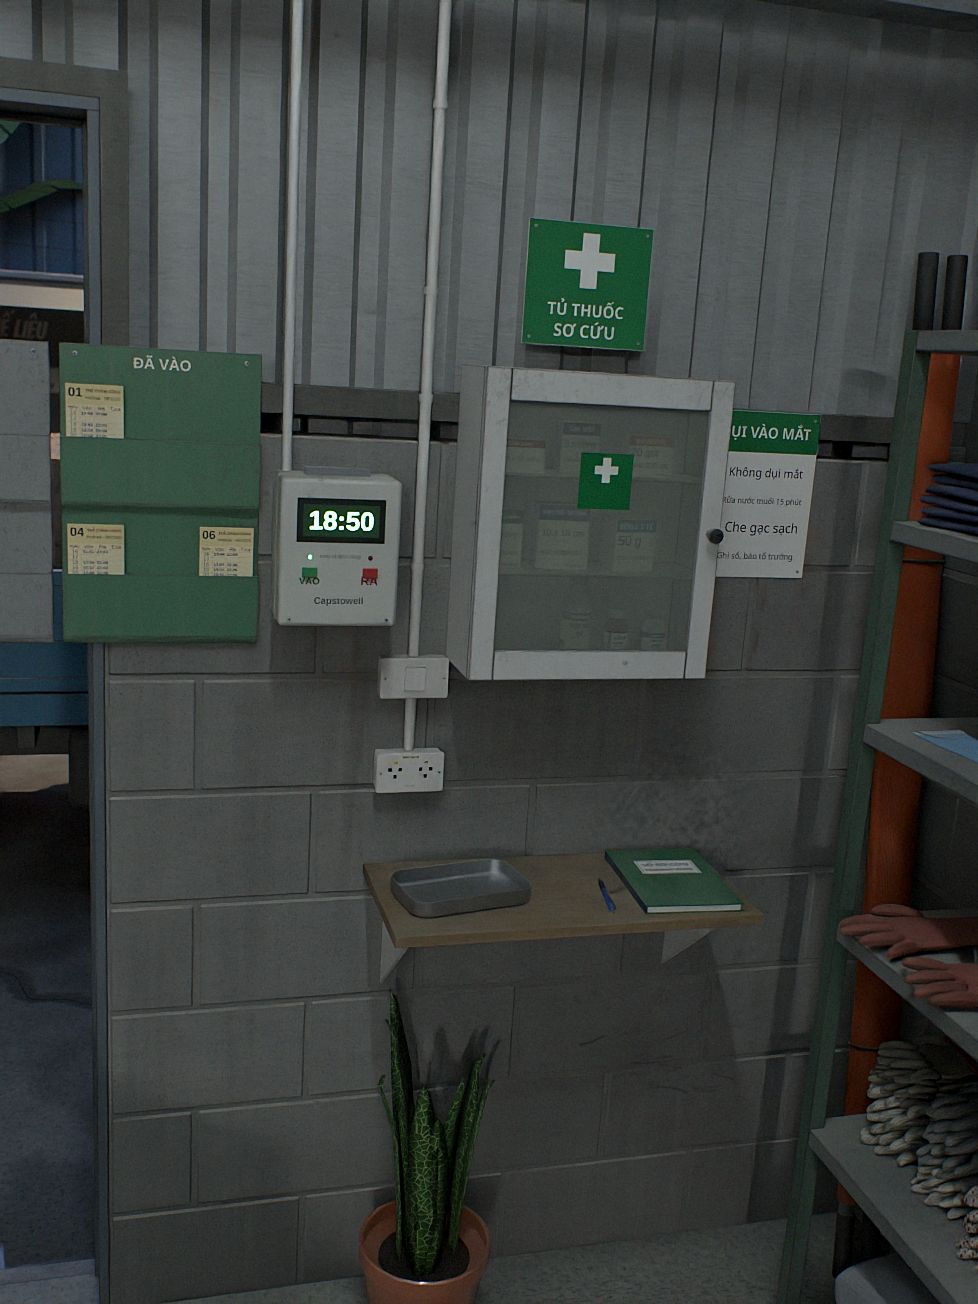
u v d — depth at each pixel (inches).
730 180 88.82
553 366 88.08
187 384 77.93
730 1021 100.29
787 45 87.90
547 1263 99.77
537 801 91.29
